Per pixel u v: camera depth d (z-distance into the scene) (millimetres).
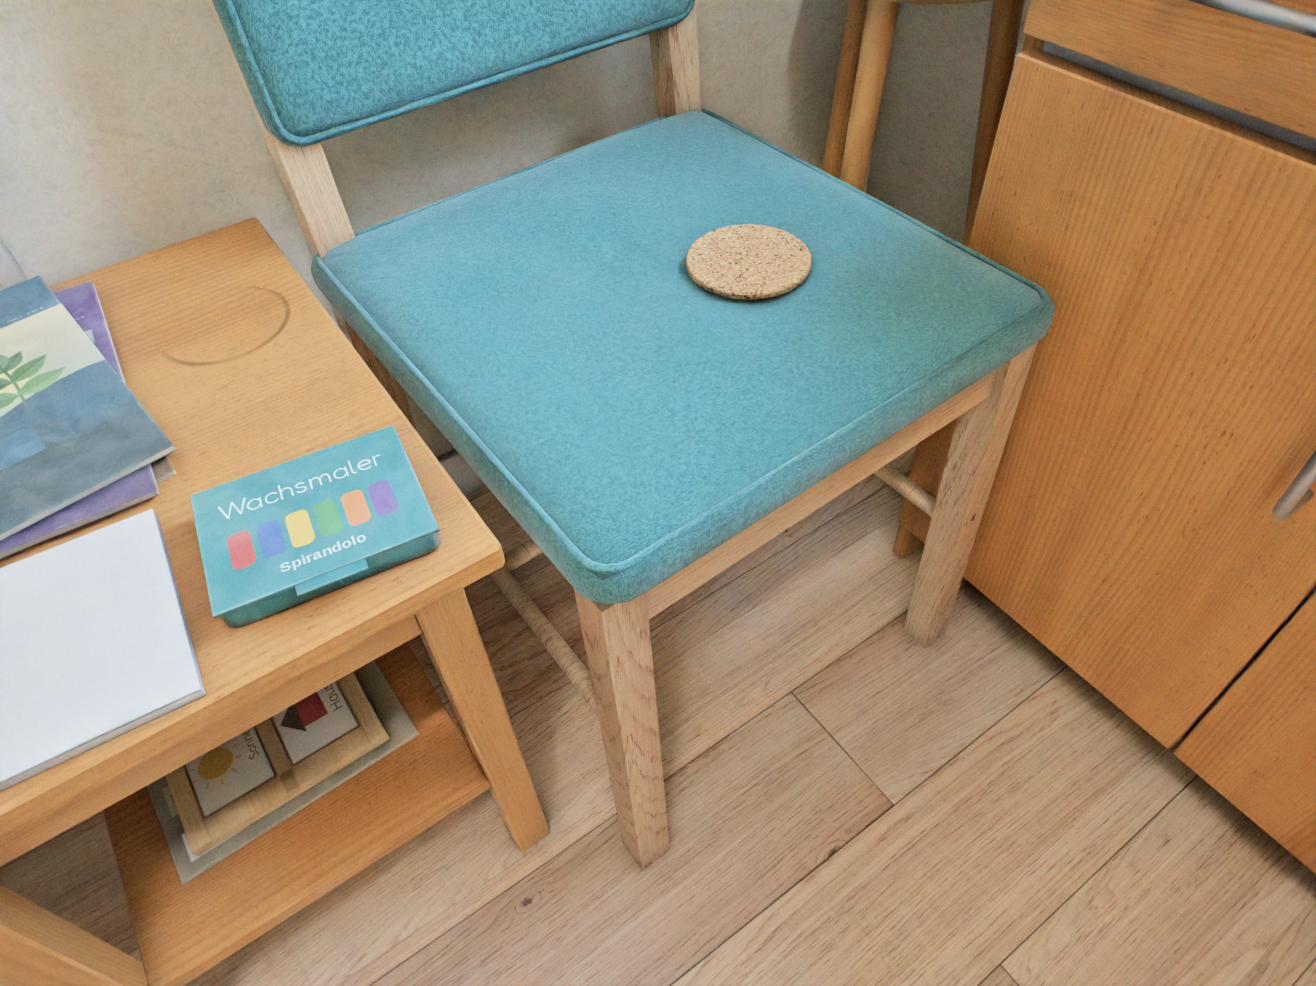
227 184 792
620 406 595
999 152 687
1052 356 734
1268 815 766
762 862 856
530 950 811
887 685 981
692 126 868
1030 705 958
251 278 724
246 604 475
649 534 528
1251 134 542
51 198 719
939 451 911
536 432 582
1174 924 805
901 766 917
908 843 863
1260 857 842
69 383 617
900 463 1210
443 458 1137
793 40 1071
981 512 864
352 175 853
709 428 579
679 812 892
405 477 534
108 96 700
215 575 488
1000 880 837
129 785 508
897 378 612
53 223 730
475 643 609
